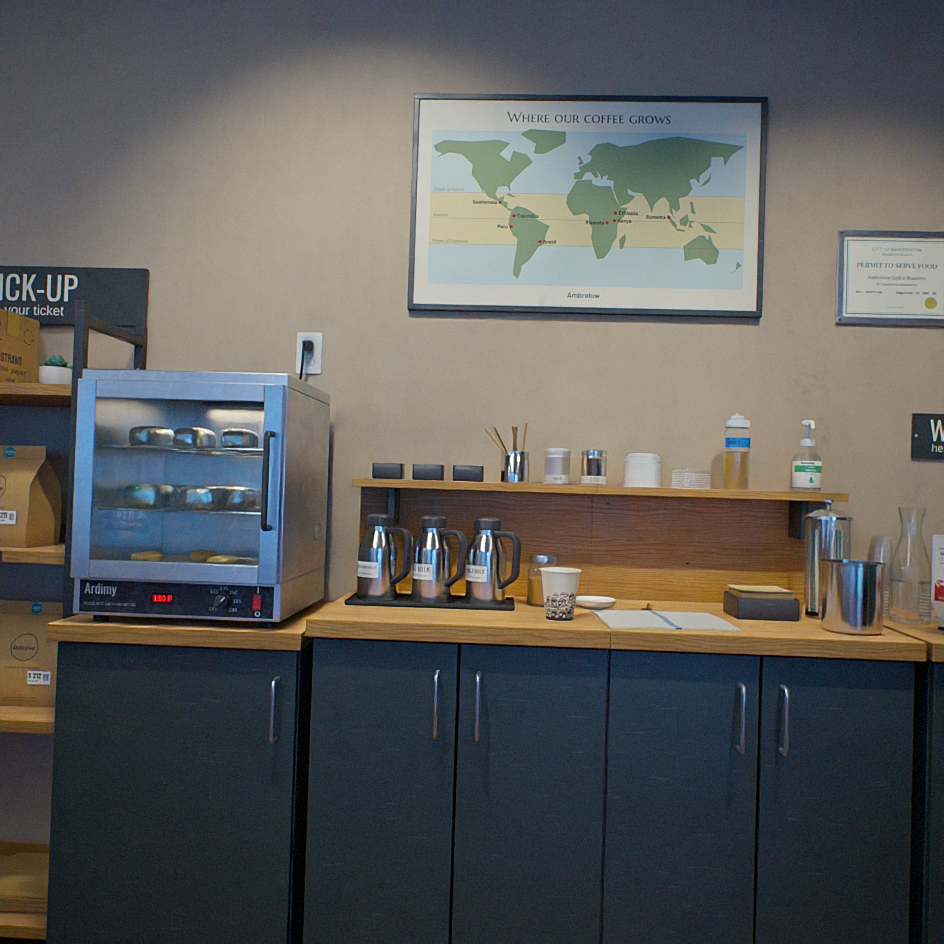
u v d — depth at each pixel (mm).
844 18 2308
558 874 1776
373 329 2351
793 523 2223
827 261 2298
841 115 2303
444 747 1792
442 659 1796
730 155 2298
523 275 2317
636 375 2316
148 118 2391
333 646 1807
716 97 2298
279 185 2370
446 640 1774
